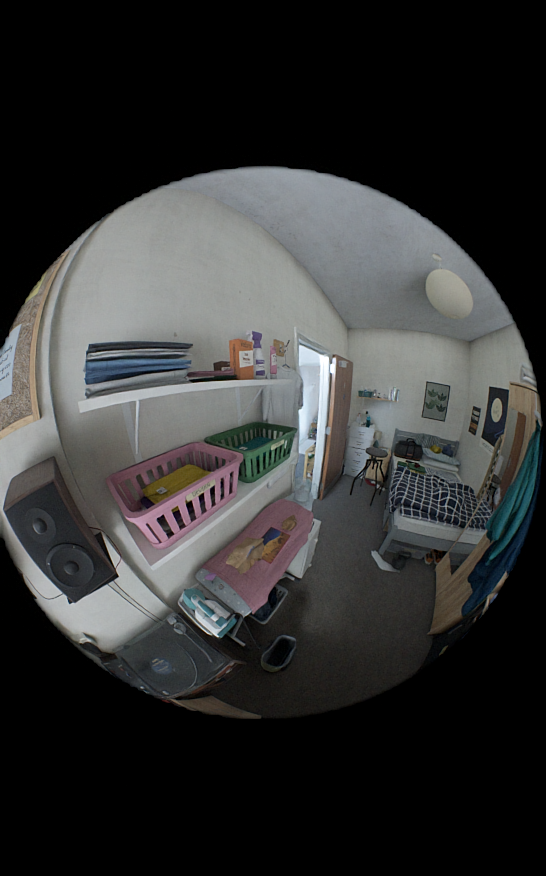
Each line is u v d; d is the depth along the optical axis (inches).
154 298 14.29
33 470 6.07
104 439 14.15
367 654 21.45
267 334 32.93
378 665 15.47
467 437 66.29
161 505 11.14
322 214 15.23
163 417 19.61
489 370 37.76
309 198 10.43
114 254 7.42
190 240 13.58
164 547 12.50
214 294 20.59
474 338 44.75
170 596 22.94
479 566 14.00
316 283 49.03
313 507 90.93
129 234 6.75
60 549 5.38
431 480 63.84
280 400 36.90
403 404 96.92
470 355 55.69
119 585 14.35
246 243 21.04
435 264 16.15
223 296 21.95
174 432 21.29
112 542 14.29
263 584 24.99
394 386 97.11
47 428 8.24
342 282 45.99
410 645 17.03
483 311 18.12
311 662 23.79
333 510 87.36
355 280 42.69
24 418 5.63
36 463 7.35
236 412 30.35
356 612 37.30
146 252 10.36
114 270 8.81
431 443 89.08
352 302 61.57
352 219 14.36
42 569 3.21
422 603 30.59
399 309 55.99
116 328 12.28
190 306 18.39
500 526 10.84
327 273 41.68
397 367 91.89
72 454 11.34
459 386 68.71
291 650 24.52
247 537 35.24
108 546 13.90
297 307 40.87
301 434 179.19
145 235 8.54
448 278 12.68
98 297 9.13
